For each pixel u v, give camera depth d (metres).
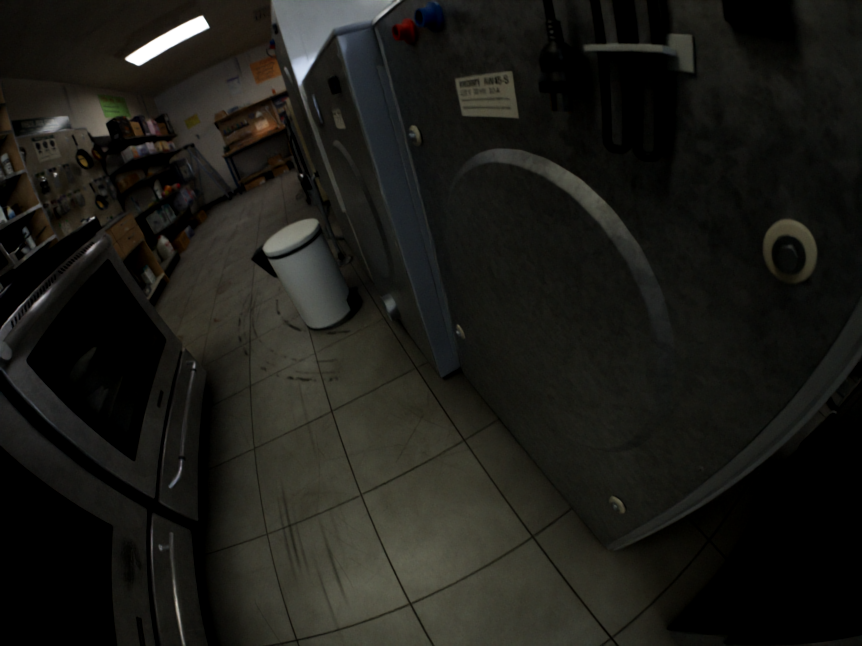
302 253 1.131
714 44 0.084
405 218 0.664
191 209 4.918
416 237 0.701
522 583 0.519
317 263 1.193
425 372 1.063
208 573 0.586
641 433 0.297
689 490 0.245
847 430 0.205
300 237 1.113
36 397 0.297
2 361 0.214
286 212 3.062
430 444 0.855
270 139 5.514
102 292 0.774
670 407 0.251
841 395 0.435
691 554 0.425
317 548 0.659
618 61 0.150
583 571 0.500
